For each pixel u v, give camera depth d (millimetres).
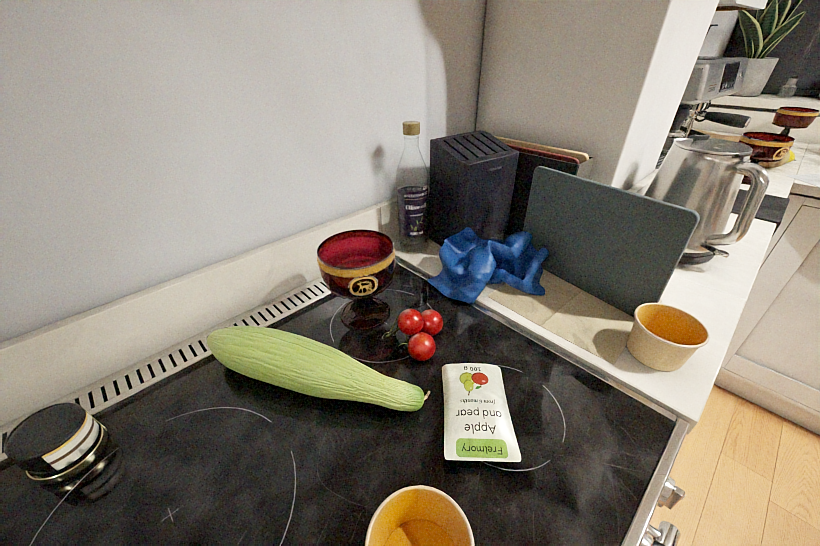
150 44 405
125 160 431
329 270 497
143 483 381
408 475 384
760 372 1375
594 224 581
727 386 1528
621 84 619
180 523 349
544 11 660
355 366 442
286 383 443
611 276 587
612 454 399
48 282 427
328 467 392
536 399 461
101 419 447
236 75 476
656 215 499
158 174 460
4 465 400
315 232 645
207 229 530
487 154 673
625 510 352
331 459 400
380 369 507
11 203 379
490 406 421
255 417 446
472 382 450
